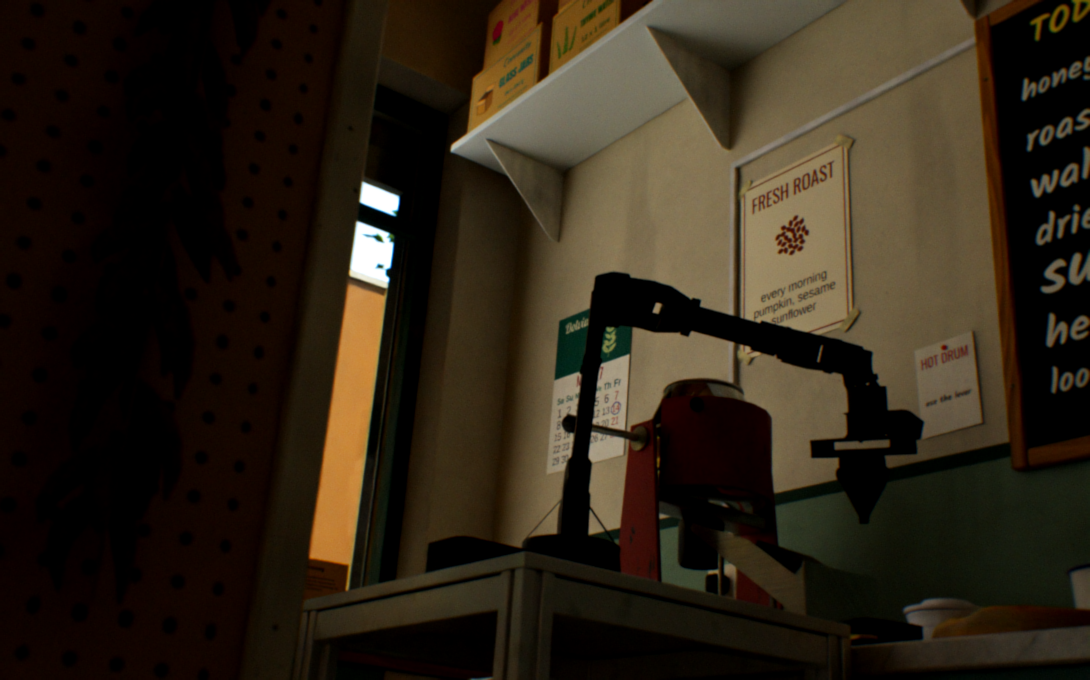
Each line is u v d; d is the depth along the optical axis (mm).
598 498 2819
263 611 717
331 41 877
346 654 2099
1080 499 1849
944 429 2082
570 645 1629
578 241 3203
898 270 2271
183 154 709
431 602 1279
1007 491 1954
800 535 2283
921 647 1349
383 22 896
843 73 2549
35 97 730
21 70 729
